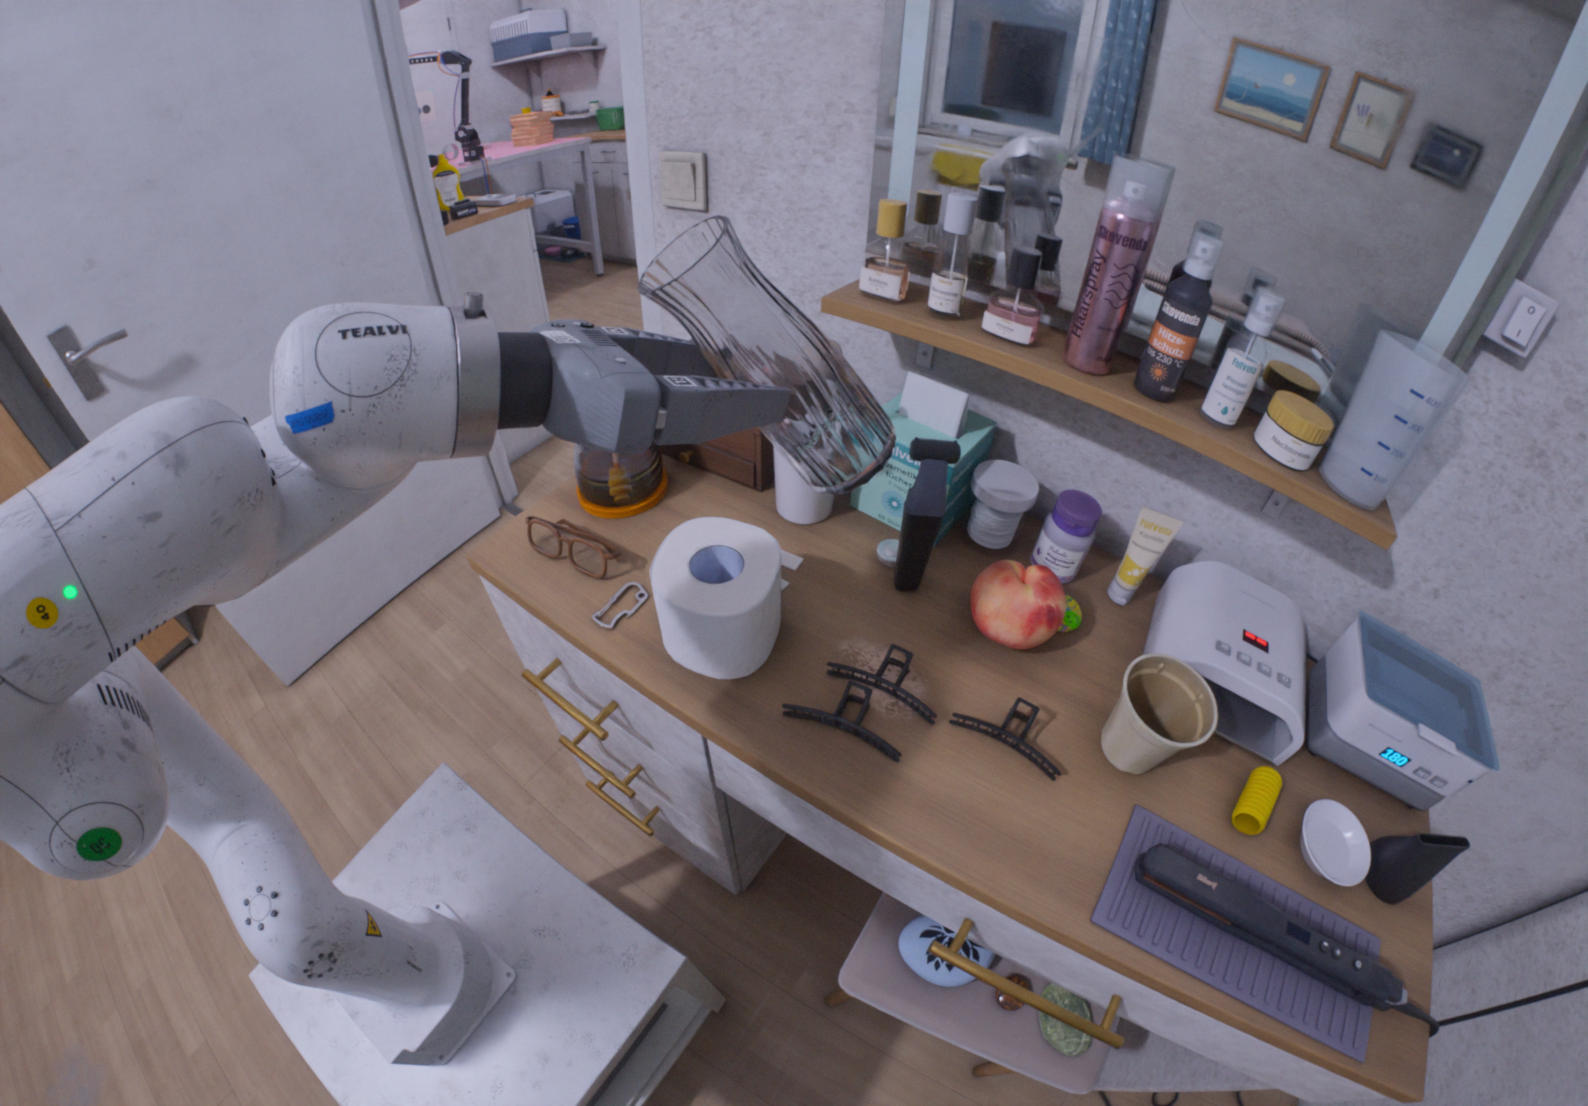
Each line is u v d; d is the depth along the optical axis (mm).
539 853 594
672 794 758
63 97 430
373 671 1415
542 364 271
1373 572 488
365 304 214
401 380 218
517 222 1580
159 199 651
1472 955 565
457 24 2688
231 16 574
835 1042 915
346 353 201
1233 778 480
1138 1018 430
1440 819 560
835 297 583
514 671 1445
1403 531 444
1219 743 506
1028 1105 818
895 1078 868
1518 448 326
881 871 514
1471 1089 430
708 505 719
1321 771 477
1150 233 394
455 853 583
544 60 3175
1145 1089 623
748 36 519
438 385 230
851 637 591
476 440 260
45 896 823
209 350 870
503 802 1207
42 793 133
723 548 545
